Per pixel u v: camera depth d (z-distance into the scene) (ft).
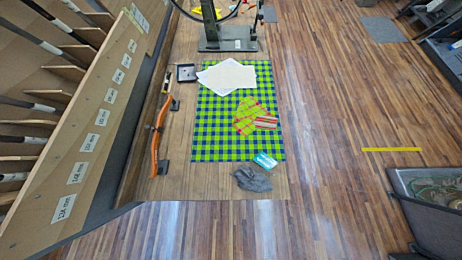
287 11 7.888
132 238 3.657
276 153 1.881
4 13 0.766
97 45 1.226
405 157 4.542
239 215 3.873
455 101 5.436
